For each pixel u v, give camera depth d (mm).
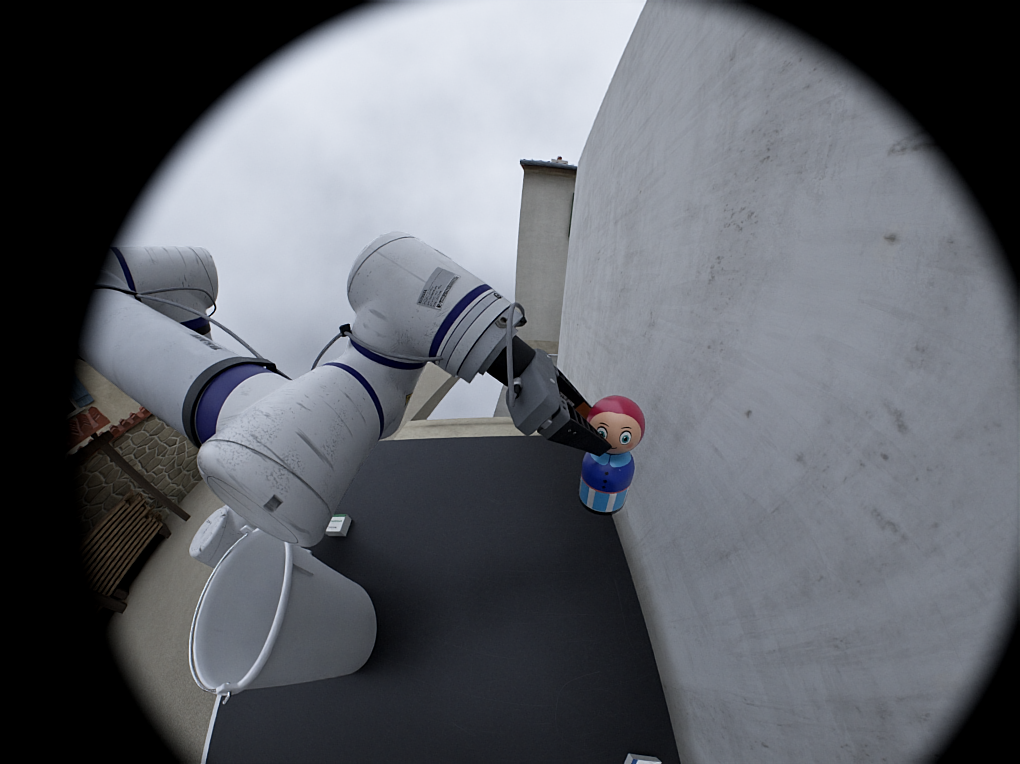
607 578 436
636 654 280
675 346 364
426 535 467
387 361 130
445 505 557
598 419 240
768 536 168
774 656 86
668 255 291
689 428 355
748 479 217
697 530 320
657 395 460
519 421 160
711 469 297
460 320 123
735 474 243
